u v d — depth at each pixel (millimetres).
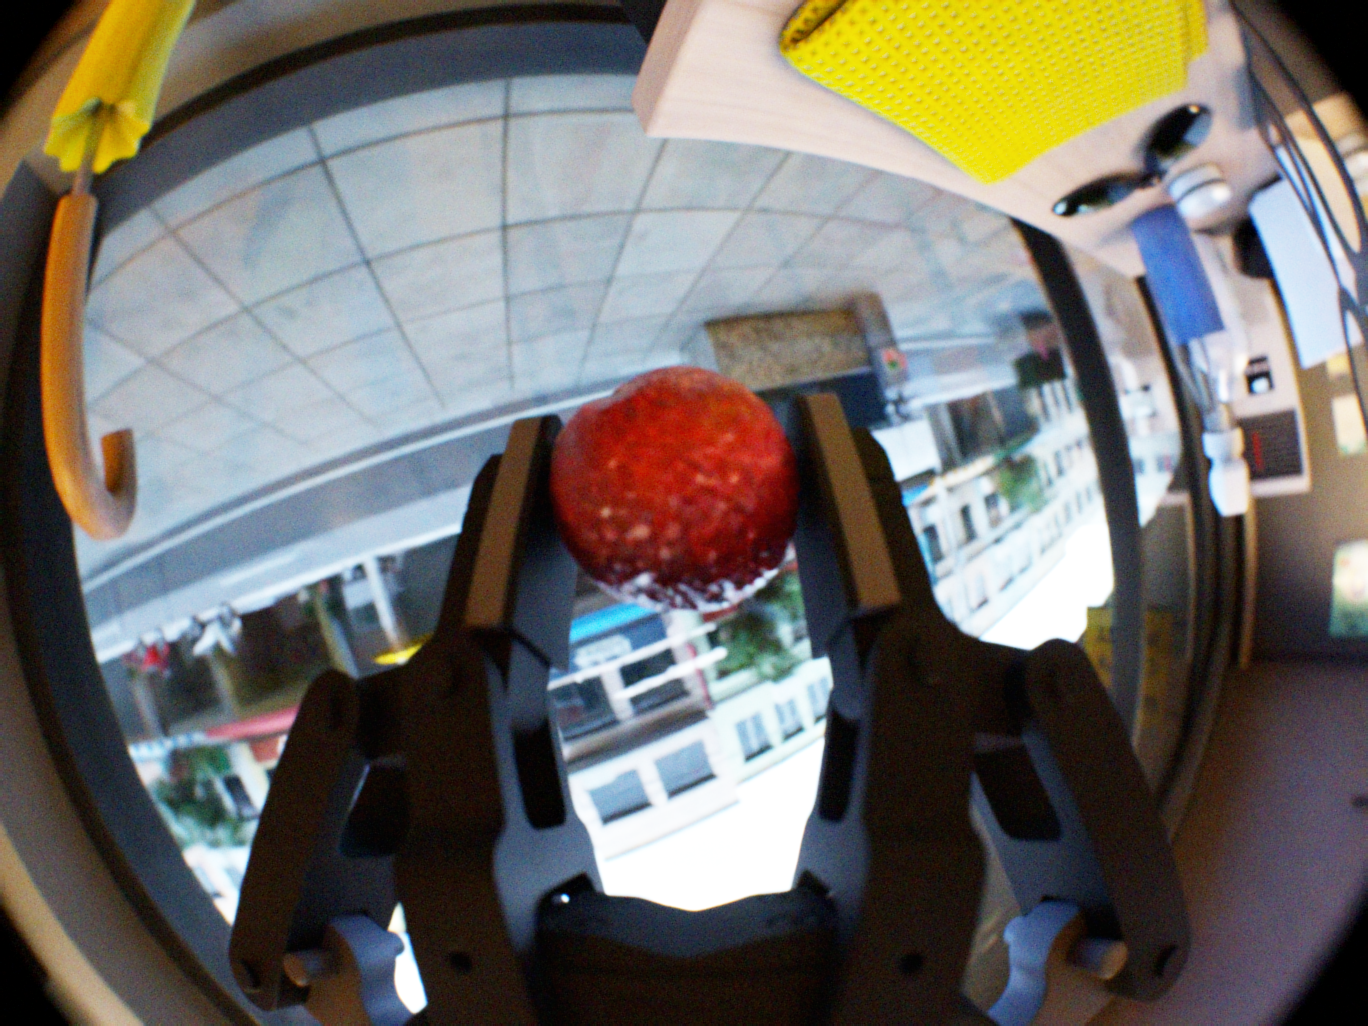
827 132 105
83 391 63
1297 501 811
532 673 57
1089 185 126
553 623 63
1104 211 152
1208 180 74
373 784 54
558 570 67
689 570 54
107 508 85
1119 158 96
